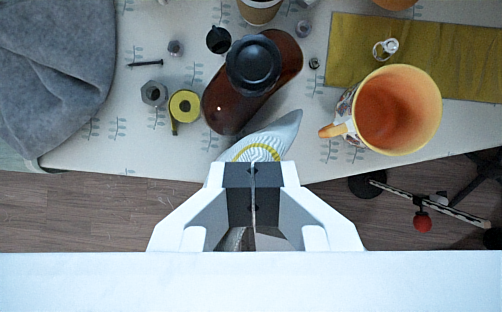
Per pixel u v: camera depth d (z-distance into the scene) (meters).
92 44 0.341
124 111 0.363
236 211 0.092
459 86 0.357
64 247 1.304
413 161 0.367
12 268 0.054
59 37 0.334
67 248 1.305
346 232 0.068
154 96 0.361
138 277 0.051
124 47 0.357
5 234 1.301
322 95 0.360
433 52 0.355
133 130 0.364
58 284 0.050
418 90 0.296
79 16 0.336
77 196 1.286
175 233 0.070
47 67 0.340
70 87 0.338
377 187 1.251
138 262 0.054
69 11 0.332
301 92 0.360
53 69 0.341
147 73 0.359
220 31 0.301
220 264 0.053
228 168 0.095
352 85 0.329
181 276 0.051
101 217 1.293
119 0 0.352
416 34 0.353
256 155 0.107
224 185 0.087
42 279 0.051
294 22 0.353
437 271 0.050
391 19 0.352
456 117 0.361
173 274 0.051
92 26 0.341
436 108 0.281
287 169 0.094
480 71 0.356
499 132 0.362
